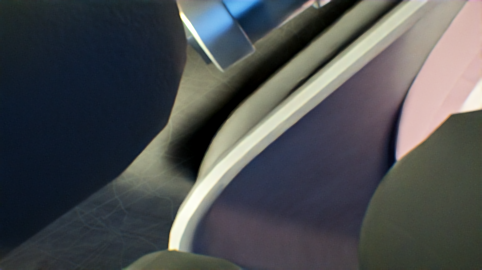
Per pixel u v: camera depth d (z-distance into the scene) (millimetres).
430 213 71
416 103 293
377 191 80
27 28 56
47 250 269
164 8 64
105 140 61
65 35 58
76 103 58
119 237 285
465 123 76
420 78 288
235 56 182
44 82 57
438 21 270
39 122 57
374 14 233
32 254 267
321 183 319
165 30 63
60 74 57
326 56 237
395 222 74
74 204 64
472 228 67
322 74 224
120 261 298
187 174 275
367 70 272
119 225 279
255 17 178
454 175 71
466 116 78
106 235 280
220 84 246
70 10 58
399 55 274
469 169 71
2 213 57
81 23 58
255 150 233
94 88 59
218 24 175
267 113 240
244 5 176
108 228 277
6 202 57
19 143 56
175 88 66
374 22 231
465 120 77
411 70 286
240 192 292
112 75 60
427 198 72
